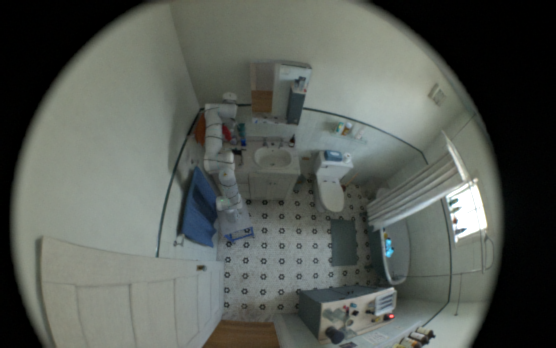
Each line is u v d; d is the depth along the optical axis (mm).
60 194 154
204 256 1575
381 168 1736
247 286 1930
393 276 1407
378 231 1620
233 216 1332
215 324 1471
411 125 796
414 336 384
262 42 499
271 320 1784
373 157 1559
